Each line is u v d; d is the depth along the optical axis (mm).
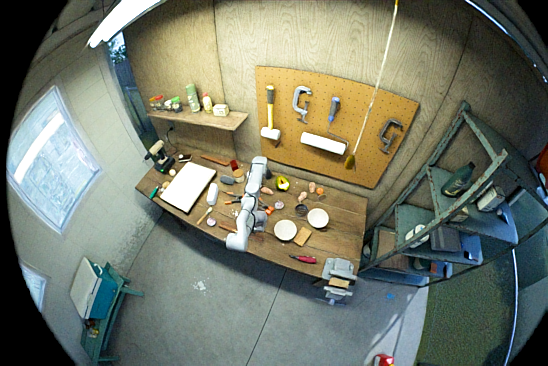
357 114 772
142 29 622
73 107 511
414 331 1112
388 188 1081
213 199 1085
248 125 1087
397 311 1313
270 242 987
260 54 707
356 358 1015
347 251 966
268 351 1088
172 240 1727
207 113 1012
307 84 743
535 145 294
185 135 1398
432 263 1136
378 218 1364
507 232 483
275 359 1034
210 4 515
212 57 769
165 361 763
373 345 1093
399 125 700
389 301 1403
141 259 1487
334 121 846
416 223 997
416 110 652
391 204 1183
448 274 1053
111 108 912
